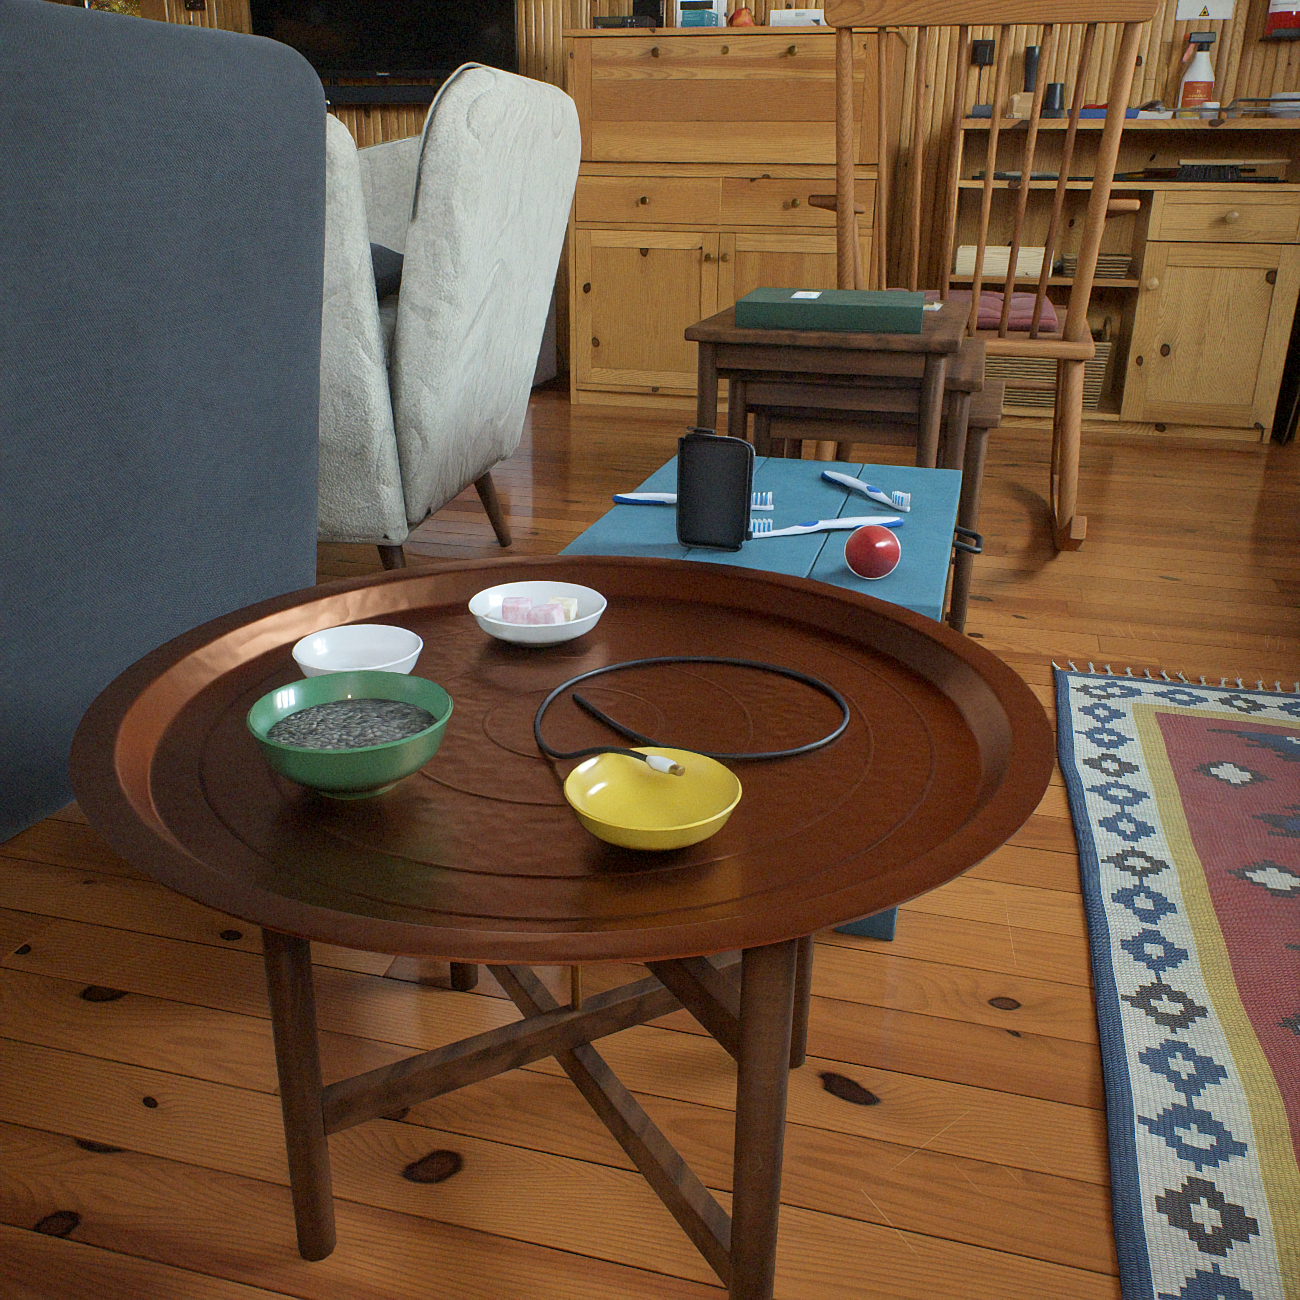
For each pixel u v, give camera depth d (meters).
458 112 1.673
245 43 1.168
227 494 1.259
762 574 1.082
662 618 1.045
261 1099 1.019
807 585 1.055
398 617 1.039
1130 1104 1.012
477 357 1.946
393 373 1.821
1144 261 3.515
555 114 1.999
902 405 1.683
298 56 1.230
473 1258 0.873
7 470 0.980
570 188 2.249
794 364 1.652
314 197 1.271
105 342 1.044
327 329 1.765
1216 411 3.599
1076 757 1.624
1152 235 3.487
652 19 3.776
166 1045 1.080
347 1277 0.857
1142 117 3.592
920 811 0.733
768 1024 0.672
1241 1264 0.872
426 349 1.789
